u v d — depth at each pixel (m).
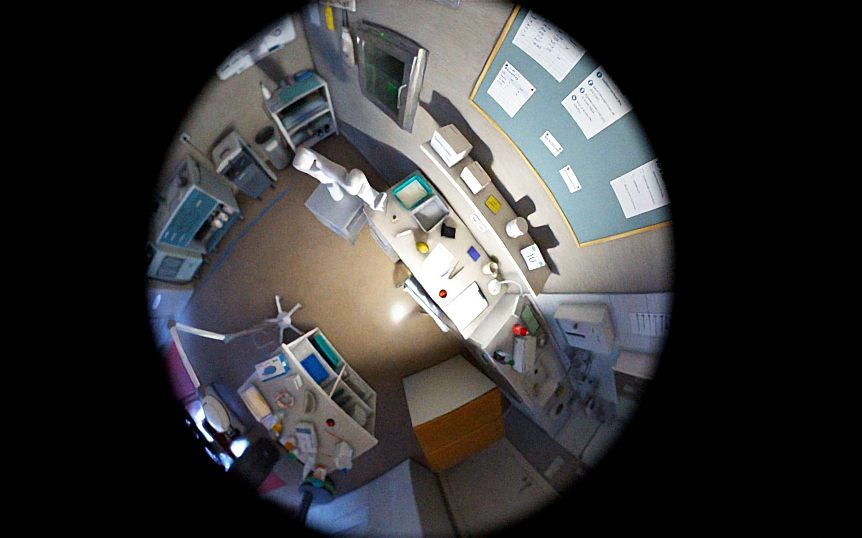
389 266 1.902
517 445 1.322
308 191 1.843
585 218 0.495
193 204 0.895
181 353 0.390
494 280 1.257
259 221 1.699
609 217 0.398
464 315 1.204
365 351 1.753
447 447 1.018
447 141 0.688
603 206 0.401
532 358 0.996
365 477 1.495
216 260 1.527
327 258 1.802
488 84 0.464
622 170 0.277
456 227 1.275
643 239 0.303
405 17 0.401
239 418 1.302
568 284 0.762
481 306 1.233
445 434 1.032
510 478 1.016
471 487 1.172
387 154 1.513
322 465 0.822
